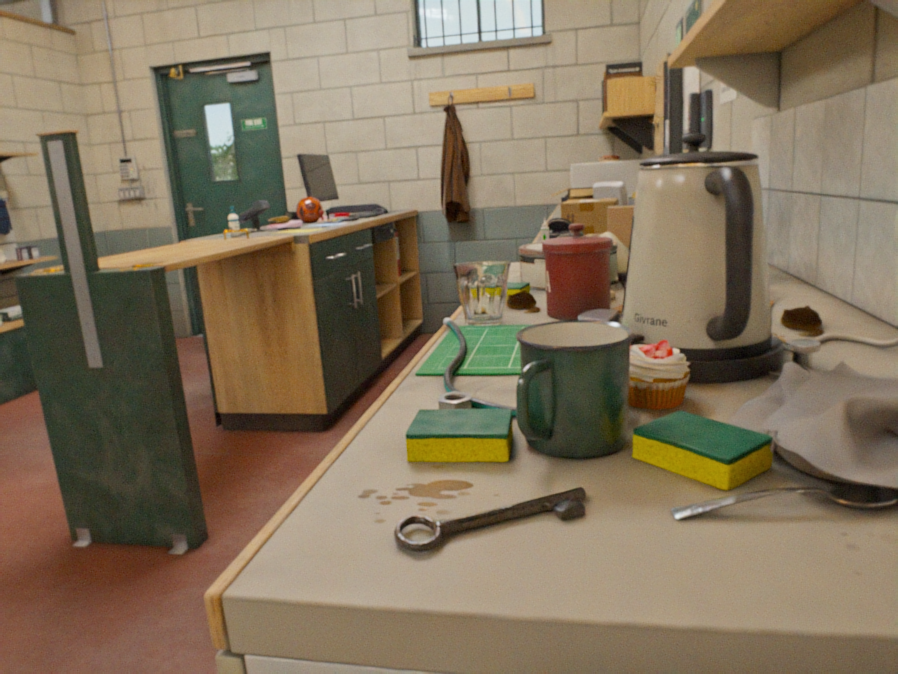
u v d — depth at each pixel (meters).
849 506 0.400
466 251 4.815
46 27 4.712
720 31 1.061
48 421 2.144
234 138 5.056
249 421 3.198
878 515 0.393
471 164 4.658
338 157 4.827
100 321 2.012
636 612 0.324
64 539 2.261
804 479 0.445
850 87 0.955
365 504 0.454
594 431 0.494
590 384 0.484
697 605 0.325
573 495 0.431
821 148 1.056
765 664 0.307
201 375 4.254
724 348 0.656
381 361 3.895
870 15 0.879
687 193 0.643
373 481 0.488
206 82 4.995
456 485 0.472
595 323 0.550
